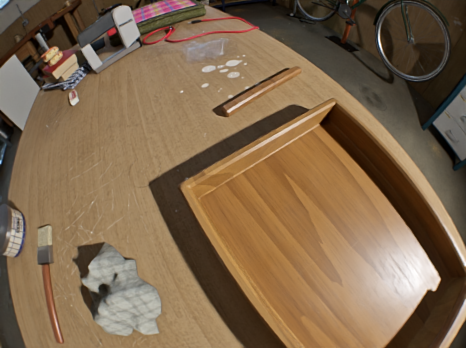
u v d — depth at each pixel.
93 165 0.258
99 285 0.144
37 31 0.893
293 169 0.239
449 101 0.797
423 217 0.180
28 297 0.132
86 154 0.269
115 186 0.240
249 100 0.298
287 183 0.230
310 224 0.205
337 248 0.189
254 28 0.464
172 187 0.239
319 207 0.214
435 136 1.102
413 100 1.314
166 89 0.338
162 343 0.142
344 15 1.233
